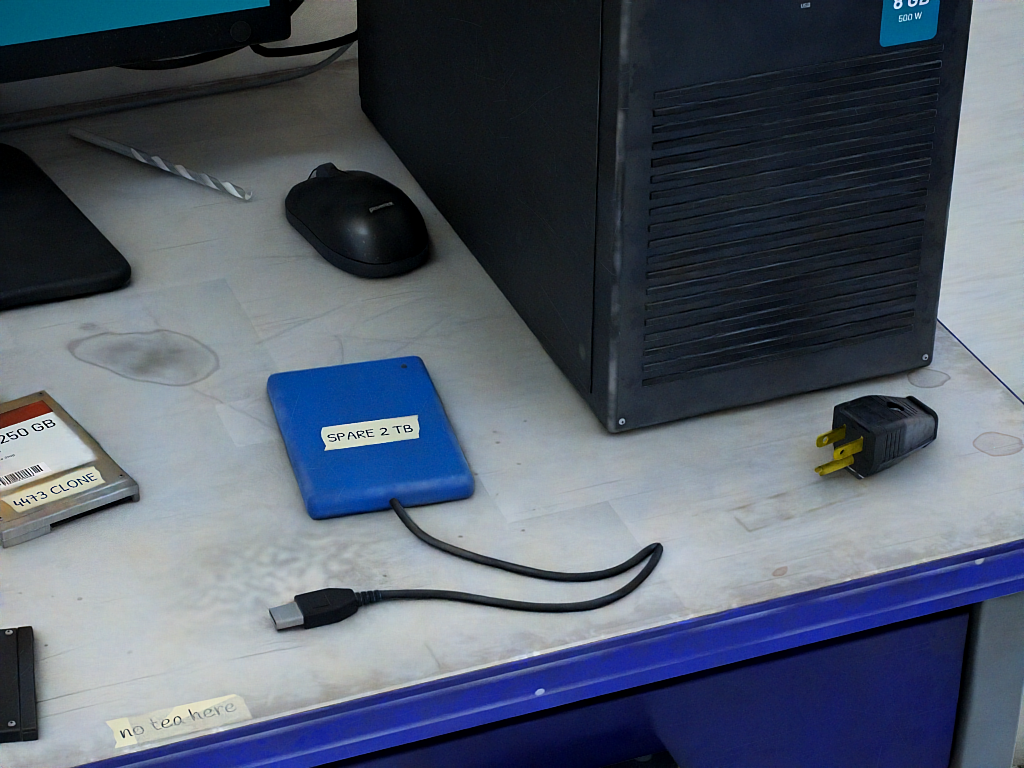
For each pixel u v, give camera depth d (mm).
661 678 1143
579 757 1210
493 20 1284
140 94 1570
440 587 1151
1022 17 1797
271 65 1598
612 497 1211
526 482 1221
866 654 1247
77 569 1160
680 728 1225
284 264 1395
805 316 1254
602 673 1128
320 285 1376
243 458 1236
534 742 1194
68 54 1352
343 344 1325
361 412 1246
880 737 1281
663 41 1142
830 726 1264
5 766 1046
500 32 1278
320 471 1203
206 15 1371
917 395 1289
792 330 1255
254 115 1547
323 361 1311
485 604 1139
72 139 1518
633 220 1186
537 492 1214
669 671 1142
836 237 1234
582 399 1283
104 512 1198
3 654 1097
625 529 1189
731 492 1215
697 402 1256
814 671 1240
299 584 1152
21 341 1325
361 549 1175
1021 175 1871
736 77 1166
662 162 1173
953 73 1211
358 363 1284
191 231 1425
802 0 1158
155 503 1204
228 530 1186
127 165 1491
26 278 1354
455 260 1400
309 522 1192
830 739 1268
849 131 1204
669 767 1217
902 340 1286
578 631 1125
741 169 1194
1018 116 1842
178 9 1362
